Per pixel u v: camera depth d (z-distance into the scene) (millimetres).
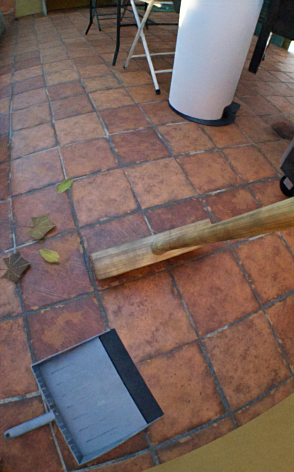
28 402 468
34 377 498
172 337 561
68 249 667
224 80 808
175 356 538
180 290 620
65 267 640
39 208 734
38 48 1535
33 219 706
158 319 582
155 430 453
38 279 620
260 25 1908
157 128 953
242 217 210
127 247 538
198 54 738
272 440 328
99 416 461
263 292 620
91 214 727
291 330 566
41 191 768
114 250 533
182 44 756
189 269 650
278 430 351
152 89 1134
